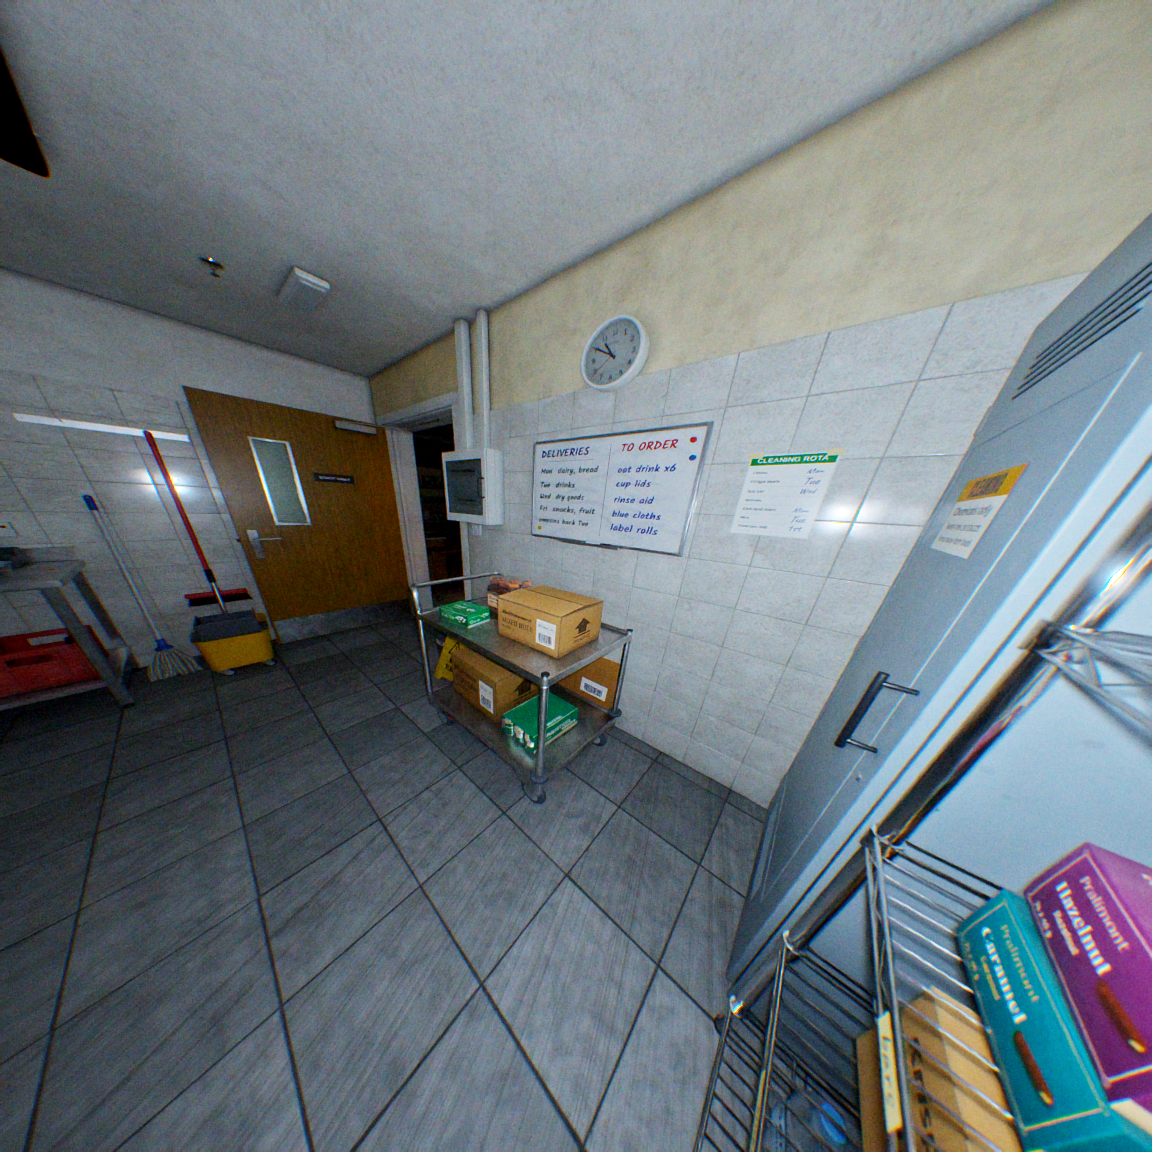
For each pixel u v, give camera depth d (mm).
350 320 1524
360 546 2420
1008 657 317
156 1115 557
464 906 865
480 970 749
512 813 1132
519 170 796
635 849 1034
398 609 2809
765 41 558
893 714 446
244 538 1941
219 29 578
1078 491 275
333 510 2220
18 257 1208
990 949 258
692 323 926
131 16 568
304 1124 556
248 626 1816
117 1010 665
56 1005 668
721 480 988
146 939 771
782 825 805
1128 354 289
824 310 750
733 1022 639
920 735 378
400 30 568
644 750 1461
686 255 890
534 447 1419
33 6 562
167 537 1815
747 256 810
